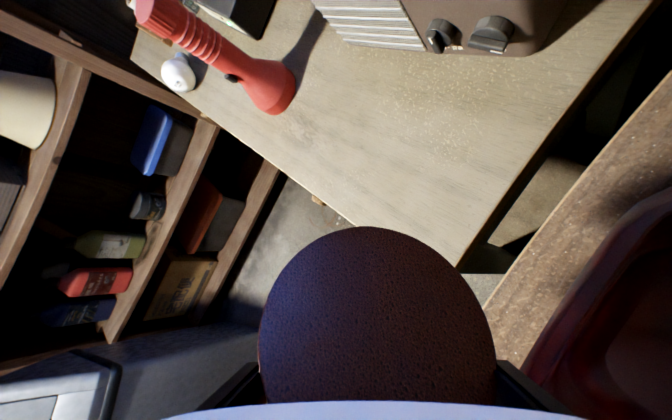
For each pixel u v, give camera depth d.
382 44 0.388
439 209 0.336
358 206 0.400
